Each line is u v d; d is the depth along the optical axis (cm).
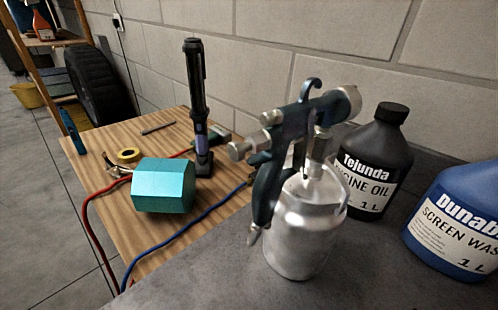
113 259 123.5
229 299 28.3
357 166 34.7
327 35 47.7
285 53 56.7
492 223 25.4
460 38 34.0
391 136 31.8
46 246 128.5
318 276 31.1
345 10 43.5
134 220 49.8
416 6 36.2
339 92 19.6
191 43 46.1
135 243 45.1
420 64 38.5
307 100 17.1
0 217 143.9
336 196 23.0
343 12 43.9
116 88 143.8
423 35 36.8
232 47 69.3
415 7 36.3
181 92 104.0
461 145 38.7
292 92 59.7
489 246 26.7
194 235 47.2
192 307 27.4
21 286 110.5
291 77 58.3
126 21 117.7
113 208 52.4
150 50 110.4
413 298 29.2
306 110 17.2
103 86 139.4
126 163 66.8
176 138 80.0
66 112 62.1
